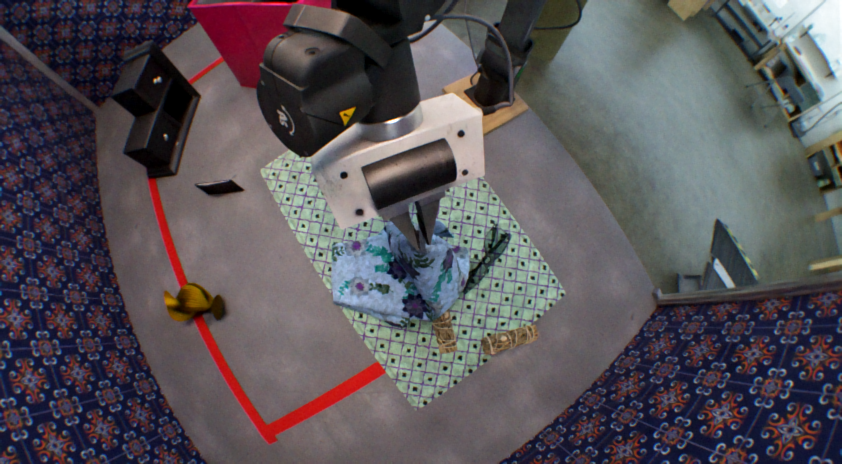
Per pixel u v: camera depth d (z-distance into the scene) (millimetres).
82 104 515
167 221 533
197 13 354
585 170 1490
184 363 472
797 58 1336
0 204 181
